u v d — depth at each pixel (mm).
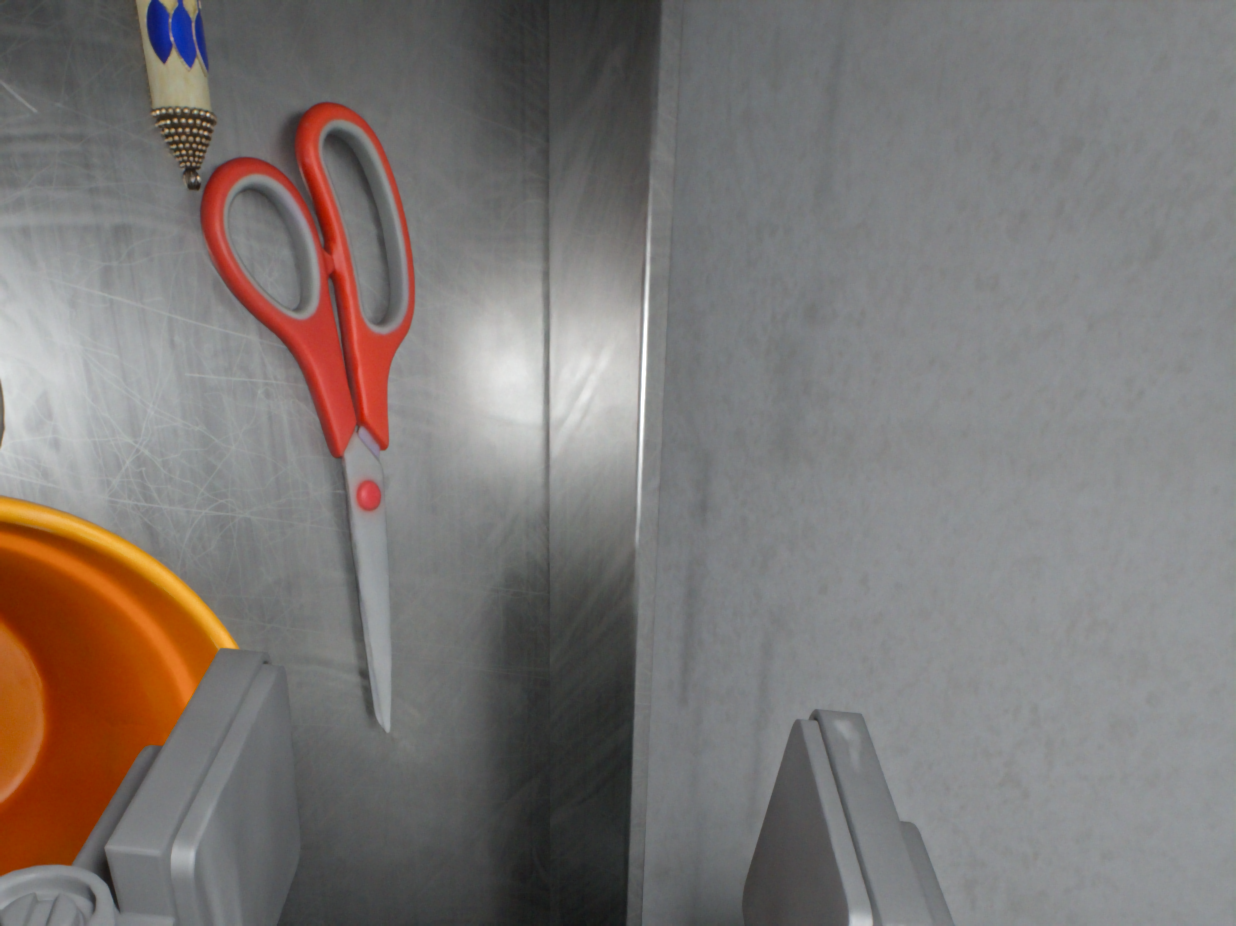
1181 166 323
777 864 123
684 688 546
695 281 470
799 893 112
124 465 353
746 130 430
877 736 462
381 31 358
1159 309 336
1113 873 398
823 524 453
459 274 404
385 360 386
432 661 457
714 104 438
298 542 400
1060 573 382
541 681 500
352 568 418
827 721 117
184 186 337
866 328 413
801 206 421
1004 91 354
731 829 548
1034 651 397
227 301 356
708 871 571
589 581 458
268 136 347
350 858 466
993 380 381
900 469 418
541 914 556
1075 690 389
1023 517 386
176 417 358
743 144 433
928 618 427
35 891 92
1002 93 354
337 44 350
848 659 462
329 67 351
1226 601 344
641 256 387
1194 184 321
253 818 113
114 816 106
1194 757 365
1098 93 334
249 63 337
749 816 535
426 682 459
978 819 435
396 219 370
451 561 445
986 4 351
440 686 464
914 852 114
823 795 108
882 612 442
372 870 476
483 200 400
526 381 438
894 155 387
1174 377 338
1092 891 406
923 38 369
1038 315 364
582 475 443
